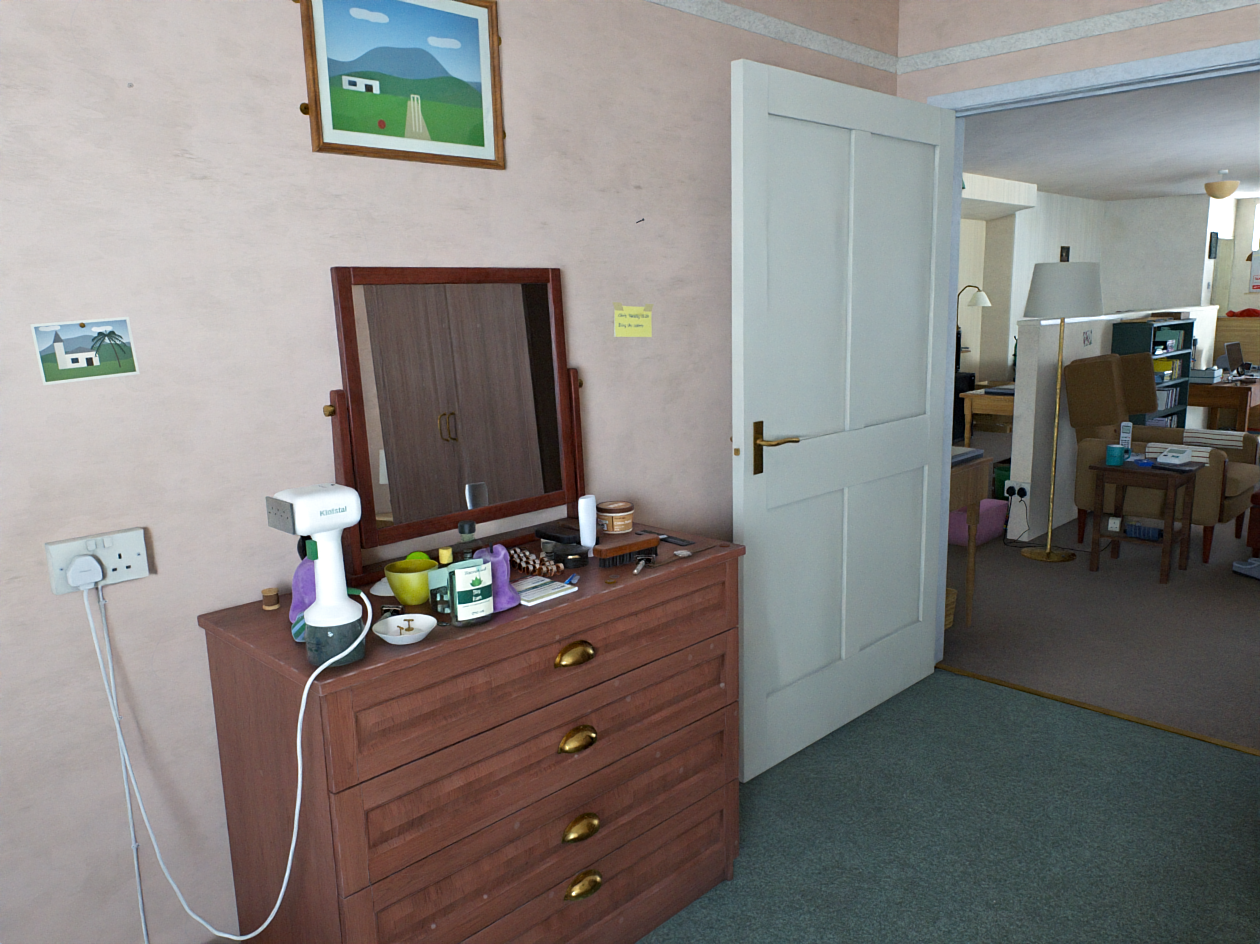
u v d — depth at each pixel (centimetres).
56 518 160.2
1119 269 1253.3
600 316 244.2
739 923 218.2
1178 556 504.1
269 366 183.5
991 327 1103.8
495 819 174.1
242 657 167.2
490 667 170.1
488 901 175.2
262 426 183.9
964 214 1019.2
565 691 183.1
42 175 153.1
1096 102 574.5
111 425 164.7
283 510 142.6
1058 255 1164.7
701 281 270.7
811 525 290.2
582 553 202.0
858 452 301.5
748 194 248.9
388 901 159.2
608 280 244.8
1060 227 1159.1
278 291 183.0
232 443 180.1
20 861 162.4
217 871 187.8
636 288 252.4
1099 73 285.6
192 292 171.7
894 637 332.2
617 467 255.1
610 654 191.5
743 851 246.3
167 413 171.0
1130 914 218.3
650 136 249.5
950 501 371.4
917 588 342.6
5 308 151.6
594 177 237.3
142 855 177.0
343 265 192.0
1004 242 1079.1
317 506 143.2
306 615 149.7
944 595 365.5
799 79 258.2
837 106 271.8
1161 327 652.0
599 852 195.5
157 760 176.9
